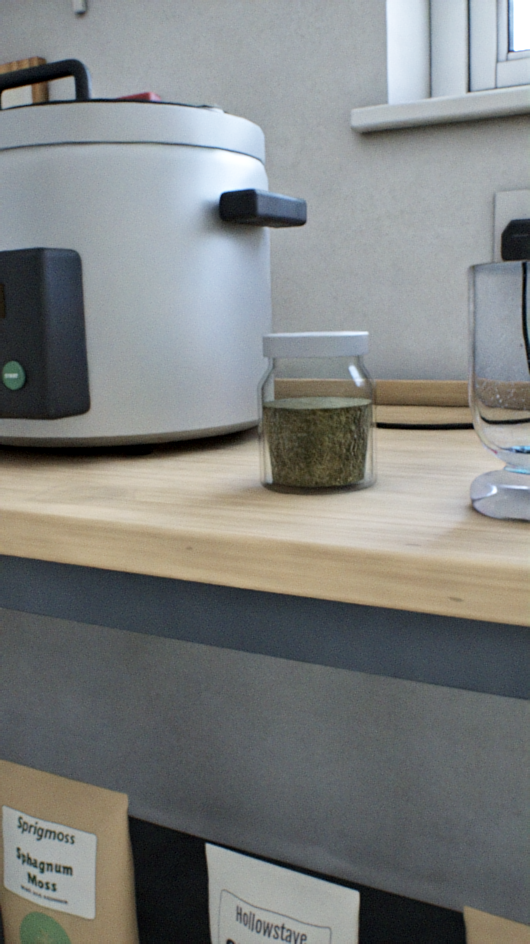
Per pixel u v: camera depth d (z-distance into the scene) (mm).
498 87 1130
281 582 460
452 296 1033
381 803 1200
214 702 1306
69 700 1449
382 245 1063
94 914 915
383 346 1085
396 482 595
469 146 993
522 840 1110
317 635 490
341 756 1217
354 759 1208
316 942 791
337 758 1221
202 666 1304
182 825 1380
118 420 706
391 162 1039
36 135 669
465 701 1115
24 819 950
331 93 1059
